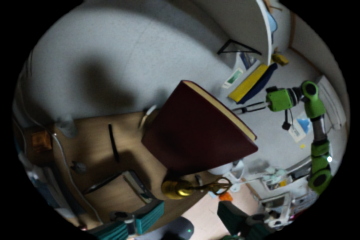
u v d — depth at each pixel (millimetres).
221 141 144
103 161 189
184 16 128
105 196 119
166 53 229
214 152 157
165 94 404
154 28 141
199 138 165
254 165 1200
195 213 625
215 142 150
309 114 120
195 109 152
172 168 249
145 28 131
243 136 122
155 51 207
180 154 207
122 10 59
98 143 215
